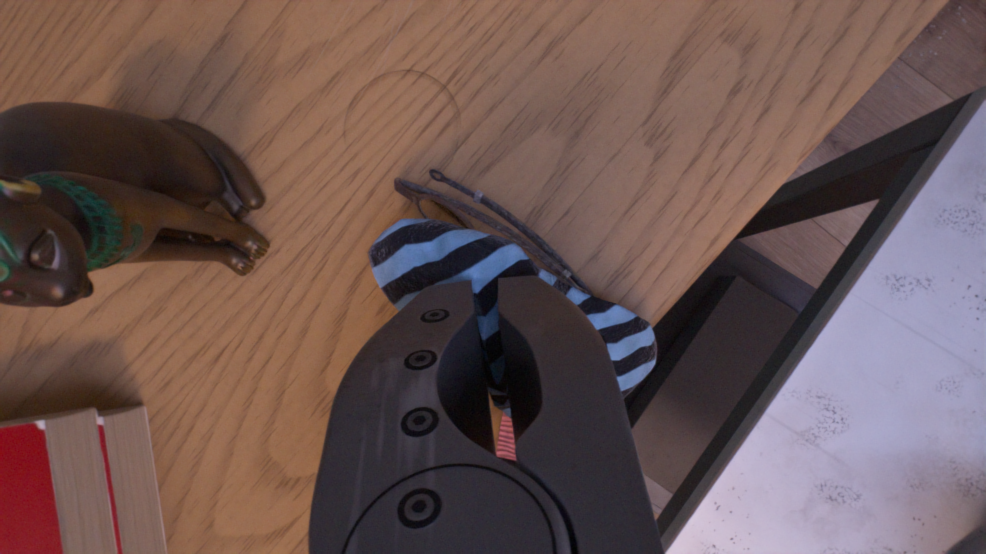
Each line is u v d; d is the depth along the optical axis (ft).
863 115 3.563
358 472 0.381
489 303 0.626
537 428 0.396
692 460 2.668
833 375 0.977
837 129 3.582
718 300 2.676
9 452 0.799
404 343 0.497
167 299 0.954
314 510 0.361
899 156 1.140
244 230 0.901
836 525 0.974
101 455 0.872
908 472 0.960
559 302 0.539
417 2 0.901
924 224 0.960
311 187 0.922
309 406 0.919
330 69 0.920
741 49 0.835
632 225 0.854
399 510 0.354
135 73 0.966
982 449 0.945
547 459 0.375
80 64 0.980
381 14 0.909
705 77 0.842
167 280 0.954
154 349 0.956
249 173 0.937
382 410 0.424
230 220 0.877
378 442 0.400
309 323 0.920
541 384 0.431
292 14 0.929
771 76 0.829
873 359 0.969
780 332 2.622
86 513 0.830
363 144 0.911
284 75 0.930
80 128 0.689
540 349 0.466
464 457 0.383
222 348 0.940
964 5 3.492
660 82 0.850
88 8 0.979
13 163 0.623
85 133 0.689
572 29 0.868
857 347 0.972
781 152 0.827
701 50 0.843
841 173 1.404
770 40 0.830
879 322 0.968
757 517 0.991
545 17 0.874
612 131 0.859
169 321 0.953
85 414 0.857
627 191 0.855
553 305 0.534
